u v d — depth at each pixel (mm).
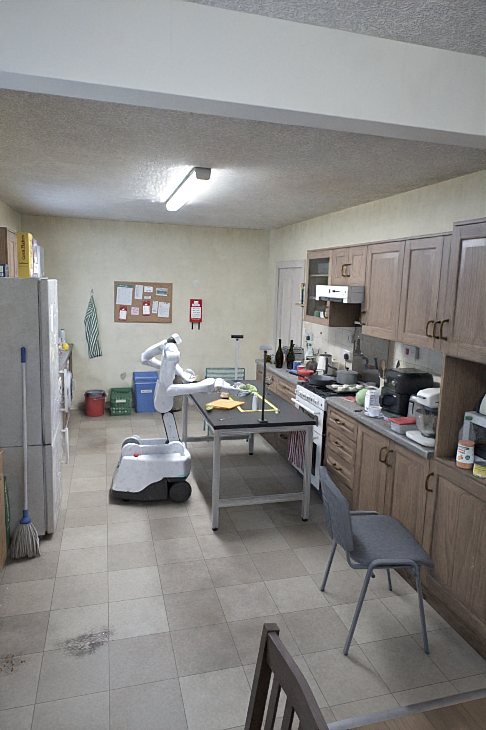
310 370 4638
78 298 6490
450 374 2625
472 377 2666
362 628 2605
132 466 3909
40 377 3203
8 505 3195
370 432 3302
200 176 3284
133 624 2577
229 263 6954
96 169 3443
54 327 3476
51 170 3527
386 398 3501
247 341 7206
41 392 3226
